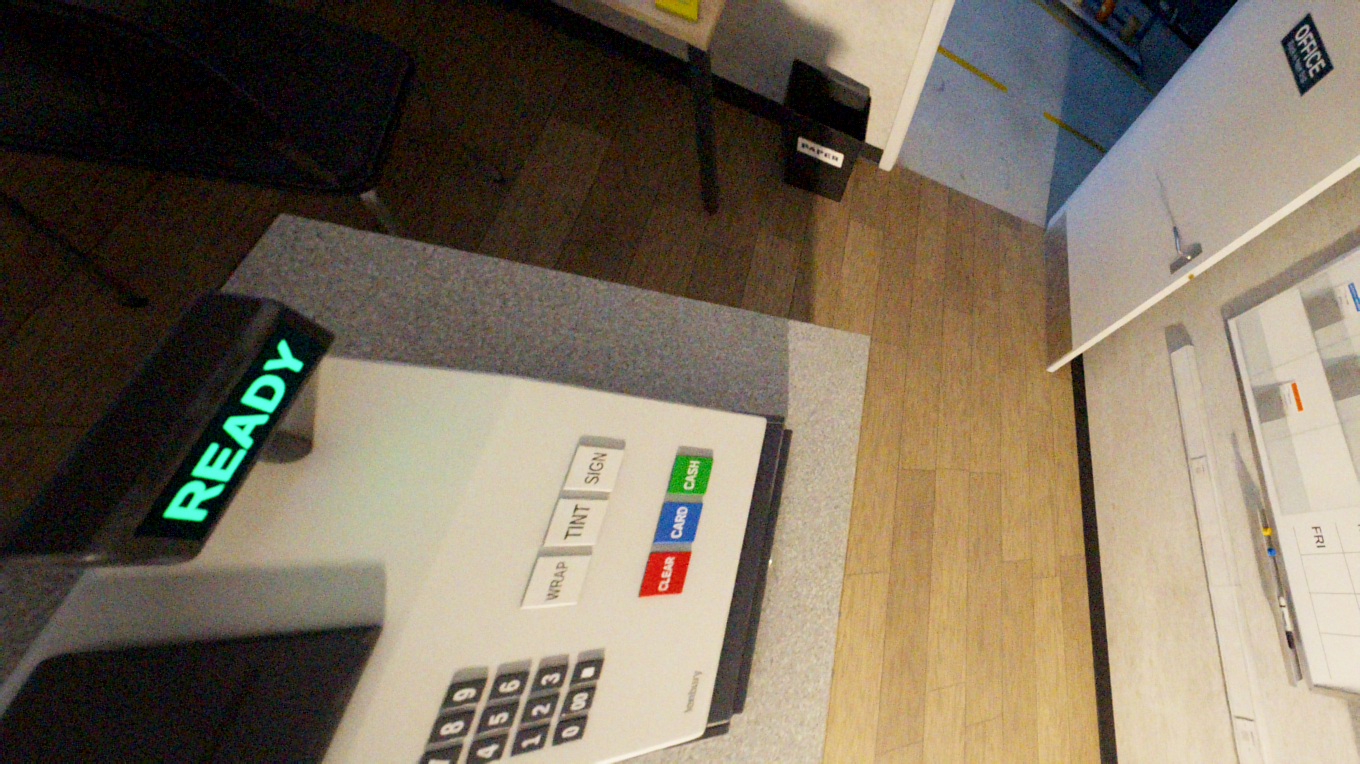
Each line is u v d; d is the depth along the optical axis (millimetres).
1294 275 1432
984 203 2468
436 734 352
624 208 1455
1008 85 2992
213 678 300
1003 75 2997
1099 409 2177
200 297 294
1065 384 2367
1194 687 1492
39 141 669
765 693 610
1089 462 2170
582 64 1524
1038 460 2096
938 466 1793
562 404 459
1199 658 1494
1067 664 1835
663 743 451
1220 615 1410
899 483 1679
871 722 1383
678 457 519
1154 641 1664
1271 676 1288
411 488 380
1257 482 1423
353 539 356
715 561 523
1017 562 1856
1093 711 1833
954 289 2143
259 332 304
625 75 1593
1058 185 2944
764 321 770
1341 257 1298
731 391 706
